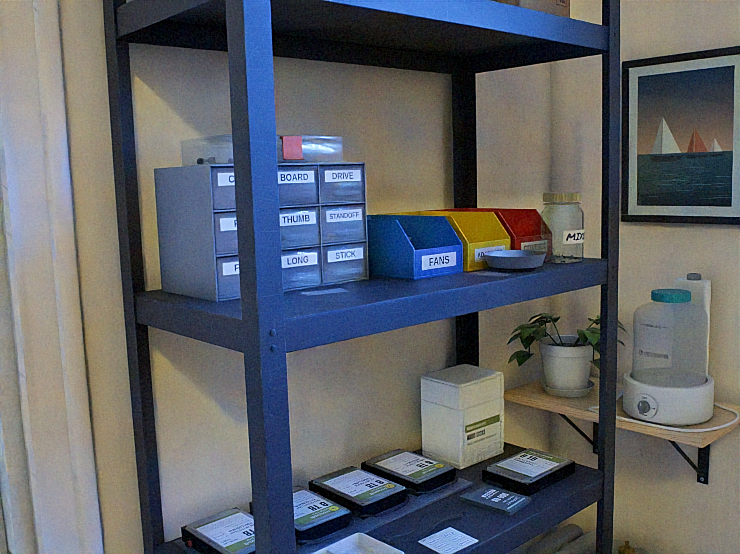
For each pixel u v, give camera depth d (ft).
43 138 3.292
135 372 3.568
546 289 3.905
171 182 3.424
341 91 4.457
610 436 4.452
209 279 3.262
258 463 2.817
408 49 4.653
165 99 3.713
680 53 5.040
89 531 3.553
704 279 4.964
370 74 4.598
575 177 5.770
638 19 5.234
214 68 3.881
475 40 4.402
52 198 3.327
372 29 3.988
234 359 4.109
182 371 3.900
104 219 3.556
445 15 3.238
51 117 3.285
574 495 4.261
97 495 3.584
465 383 4.624
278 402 2.791
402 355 4.983
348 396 4.691
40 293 3.344
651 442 5.535
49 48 3.250
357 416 4.756
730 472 5.106
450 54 4.892
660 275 5.338
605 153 4.325
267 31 2.627
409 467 4.478
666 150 5.149
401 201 4.862
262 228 2.682
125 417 3.707
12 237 3.231
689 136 5.015
